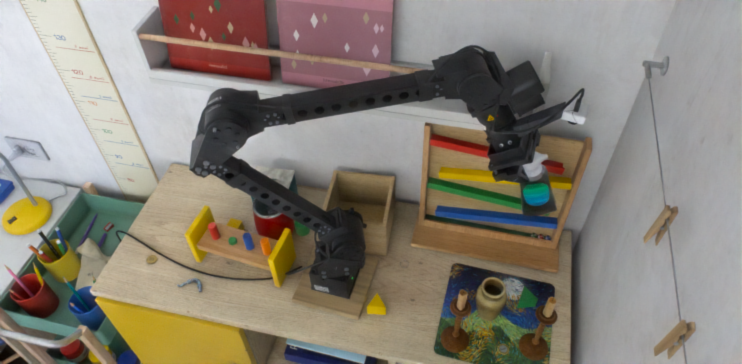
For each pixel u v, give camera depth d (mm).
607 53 1029
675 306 728
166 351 1456
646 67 919
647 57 1016
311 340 1217
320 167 1455
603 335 1044
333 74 1141
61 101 1508
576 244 1427
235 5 1105
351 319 1241
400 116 1117
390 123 1284
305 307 1264
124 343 1782
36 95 1515
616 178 1133
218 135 878
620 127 1142
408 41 1112
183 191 1500
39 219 1681
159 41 1126
